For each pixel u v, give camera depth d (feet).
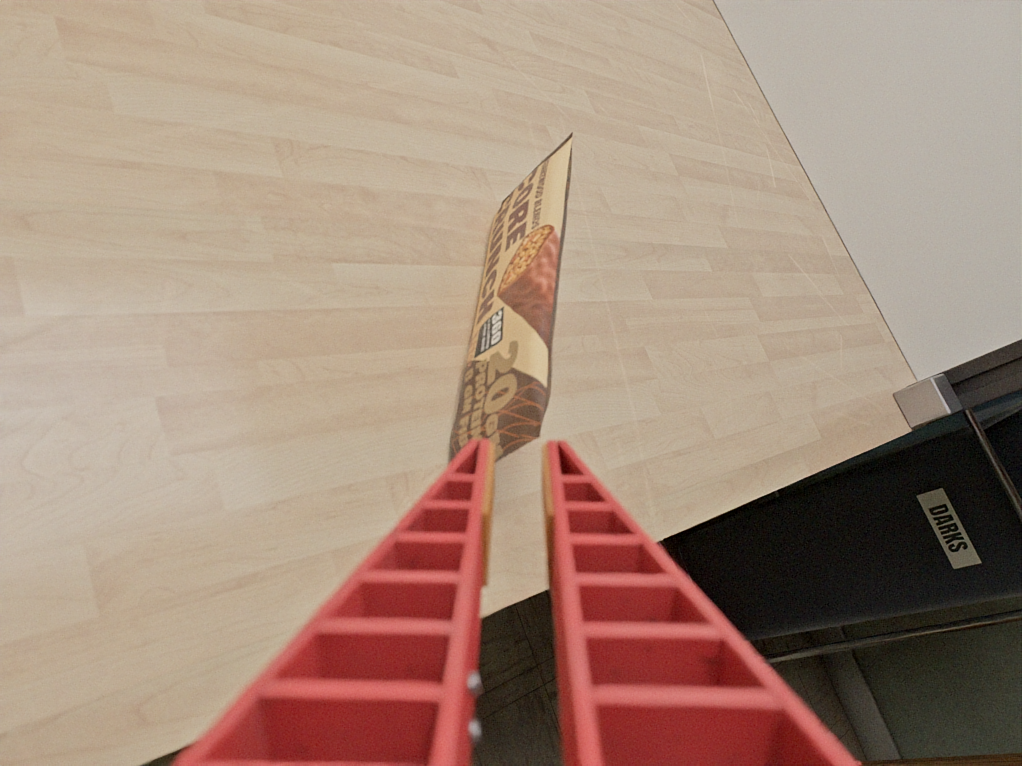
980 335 2.196
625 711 0.262
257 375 0.889
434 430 1.024
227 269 0.925
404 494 0.948
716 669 0.303
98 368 0.776
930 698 5.567
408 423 1.001
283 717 0.269
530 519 1.065
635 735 0.266
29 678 0.630
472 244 1.247
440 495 0.446
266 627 0.771
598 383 1.301
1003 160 2.108
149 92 0.965
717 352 1.614
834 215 2.467
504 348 1.000
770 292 1.924
